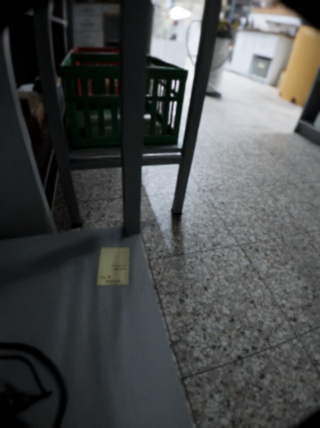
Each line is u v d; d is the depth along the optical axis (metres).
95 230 0.501
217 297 0.545
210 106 1.923
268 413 0.360
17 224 0.537
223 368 0.423
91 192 0.818
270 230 0.752
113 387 0.283
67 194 0.591
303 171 1.135
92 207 0.755
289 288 0.580
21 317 0.339
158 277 0.573
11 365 0.283
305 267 0.640
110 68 0.453
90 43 1.717
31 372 0.282
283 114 2.068
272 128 1.647
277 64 3.284
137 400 0.274
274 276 0.607
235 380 0.407
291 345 0.464
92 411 0.258
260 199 0.888
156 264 0.603
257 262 0.641
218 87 2.228
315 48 2.118
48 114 0.443
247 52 3.720
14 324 0.329
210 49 0.435
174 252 0.641
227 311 0.519
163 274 0.582
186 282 0.570
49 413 0.247
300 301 0.552
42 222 0.555
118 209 0.760
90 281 0.405
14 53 0.918
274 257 0.661
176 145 0.633
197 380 0.404
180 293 0.545
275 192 0.941
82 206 0.755
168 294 0.540
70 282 0.399
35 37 0.340
